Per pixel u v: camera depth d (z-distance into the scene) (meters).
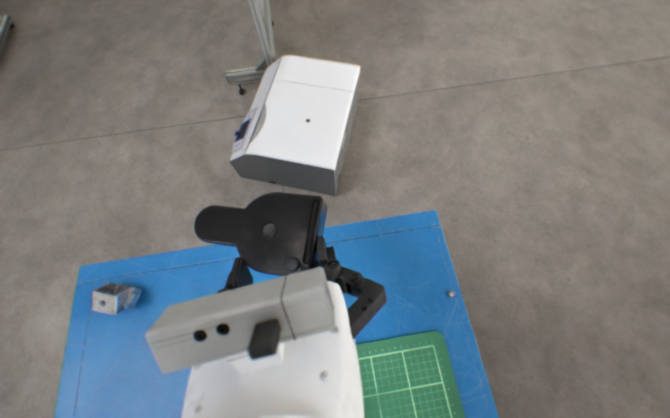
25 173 1.714
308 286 0.146
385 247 0.517
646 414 1.243
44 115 1.868
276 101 1.451
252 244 0.279
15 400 1.294
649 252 1.494
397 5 2.199
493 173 1.672
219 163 1.721
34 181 1.694
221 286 0.496
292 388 0.145
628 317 1.384
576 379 1.294
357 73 1.515
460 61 1.986
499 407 1.260
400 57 2.007
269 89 1.508
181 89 1.930
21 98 1.921
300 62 1.543
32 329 1.401
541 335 1.360
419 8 2.184
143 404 0.435
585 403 1.261
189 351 0.143
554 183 1.643
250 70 1.769
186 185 1.671
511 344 1.348
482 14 2.151
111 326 0.475
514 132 1.771
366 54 2.021
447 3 2.199
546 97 1.864
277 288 0.151
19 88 1.953
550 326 1.374
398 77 1.942
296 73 1.515
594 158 1.698
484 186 1.643
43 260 1.523
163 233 1.568
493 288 1.440
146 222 1.592
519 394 1.276
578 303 1.409
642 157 1.696
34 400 1.293
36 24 2.178
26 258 1.528
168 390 0.441
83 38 2.117
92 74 1.989
